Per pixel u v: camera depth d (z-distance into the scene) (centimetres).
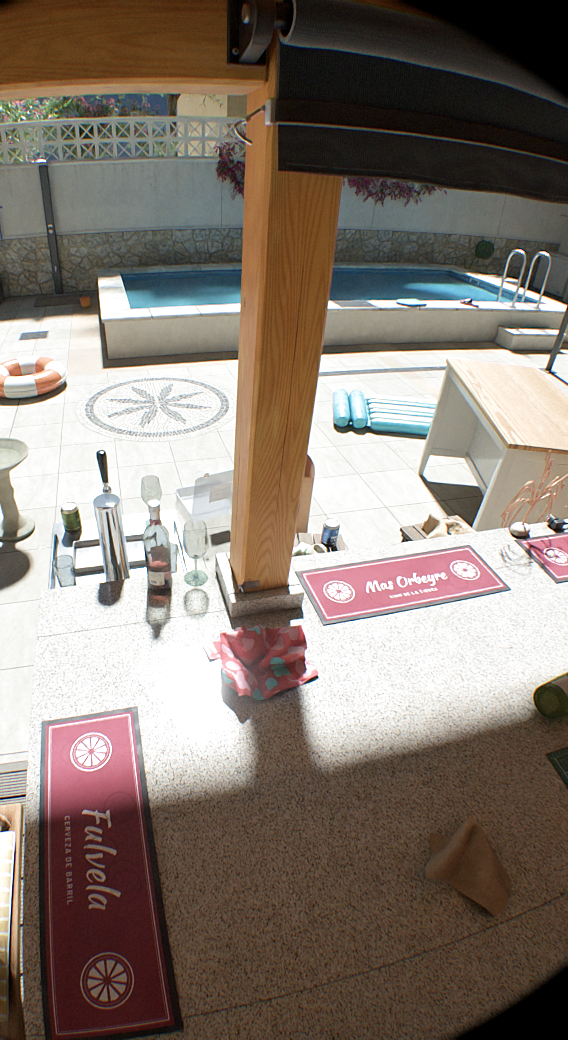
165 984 71.0
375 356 590.9
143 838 90.1
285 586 136.6
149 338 574.0
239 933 77.6
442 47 57.6
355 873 84.9
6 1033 82.4
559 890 78.9
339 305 600.7
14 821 120.2
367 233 906.7
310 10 53.3
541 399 268.3
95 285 880.0
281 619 134.7
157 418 449.6
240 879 84.7
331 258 85.4
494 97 68.3
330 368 554.7
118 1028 65.4
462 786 97.2
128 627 132.5
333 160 71.3
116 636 130.0
